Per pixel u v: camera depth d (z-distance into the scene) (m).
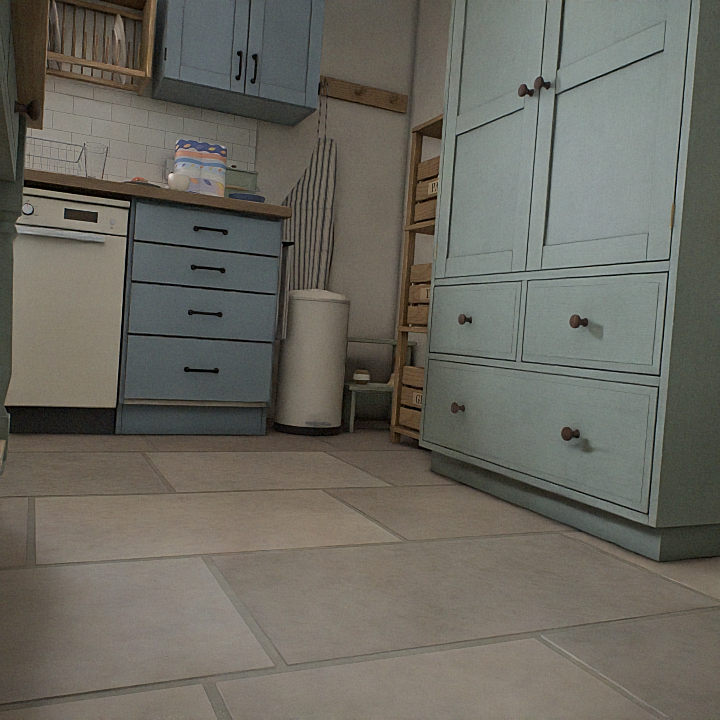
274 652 0.977
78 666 0.895
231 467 2.219
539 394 1.854
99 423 2.664
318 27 3.135
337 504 1.837
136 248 2.611
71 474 1.962
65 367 2.542
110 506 1.663
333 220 3.424
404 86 3.687
